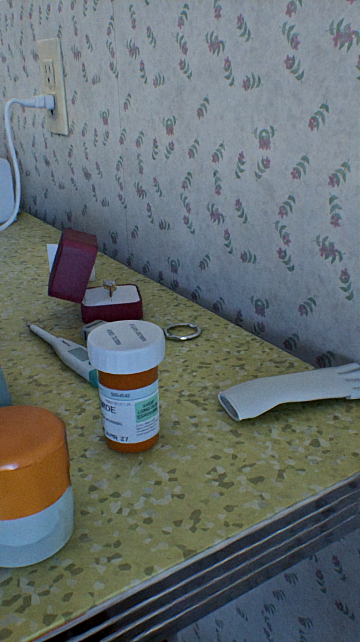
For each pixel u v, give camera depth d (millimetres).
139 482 321
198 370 436
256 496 308
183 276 615
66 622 243
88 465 336
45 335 481
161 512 299
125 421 334
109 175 706
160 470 330
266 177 471
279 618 611
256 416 377
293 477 321
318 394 381
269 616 627
